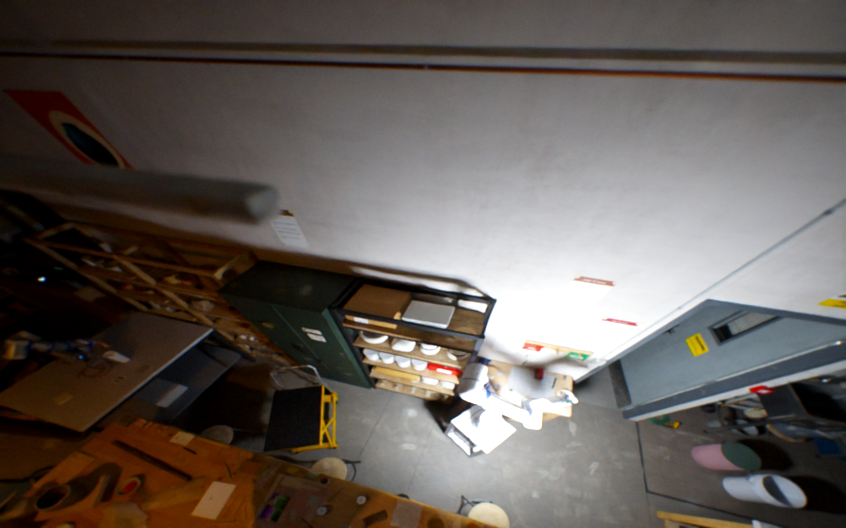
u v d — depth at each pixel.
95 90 1.170
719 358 2.019
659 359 2.593
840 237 0.949
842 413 2.256
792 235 0.969
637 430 2.861
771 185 0.870
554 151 0.939
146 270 2.273
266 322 2.001
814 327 1.525
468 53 0.781
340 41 0.829
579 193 1.039
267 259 1.988
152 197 0.484
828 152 0.773
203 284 2.149
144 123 1.252
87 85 1.159
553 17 0.686
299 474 1.874
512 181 1.063
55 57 0.344
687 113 0.776
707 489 2.491
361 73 0.885
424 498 2.425
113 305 3.354
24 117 1.399
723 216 0.983
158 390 2.772
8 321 3.690
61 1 0.919
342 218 1.455
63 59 1.089
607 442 2.775
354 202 1.343
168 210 0.510
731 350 1.946
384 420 2.915
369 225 1.450
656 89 0.750
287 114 1.056
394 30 0.778
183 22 0.885
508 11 0.696
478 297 1.736
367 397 3.099
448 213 1.262
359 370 2.599
